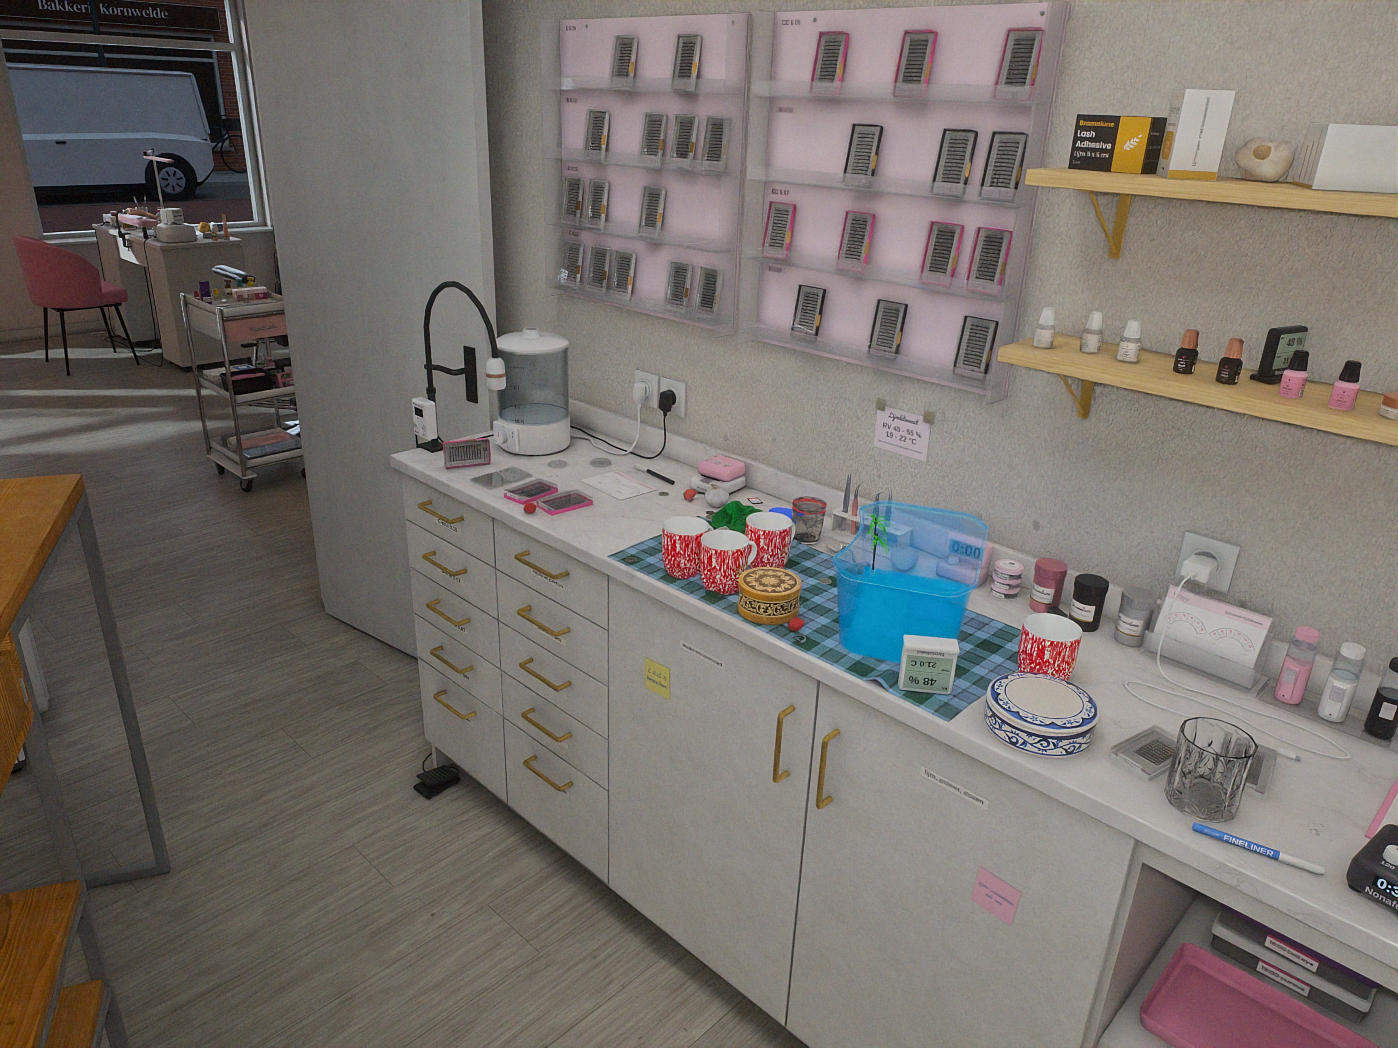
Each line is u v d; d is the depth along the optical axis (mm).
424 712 2590
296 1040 1907
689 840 1909
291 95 2702
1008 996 1451
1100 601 1628
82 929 1672
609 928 2189
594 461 2333
